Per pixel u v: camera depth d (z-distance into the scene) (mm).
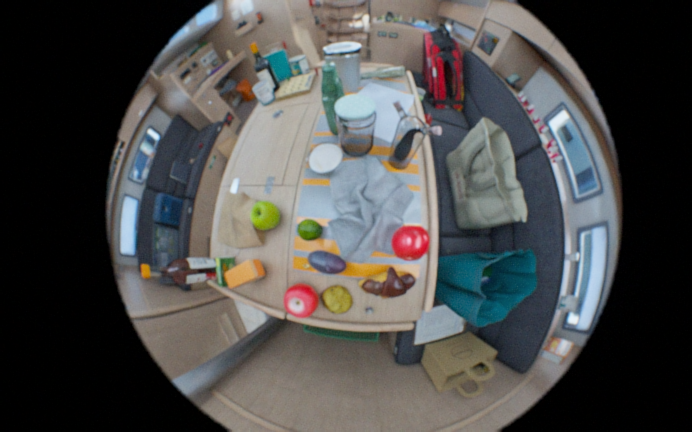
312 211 361
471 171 500
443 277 433
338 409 184
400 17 520
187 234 626
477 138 426
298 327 785
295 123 426
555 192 242
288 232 349
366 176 368
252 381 189
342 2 661
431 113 782
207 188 871
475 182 474
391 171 388
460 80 628
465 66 617
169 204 454
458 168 587
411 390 284
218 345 412
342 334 730
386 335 805
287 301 250
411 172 390
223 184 376
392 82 489
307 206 364
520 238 431
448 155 670
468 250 598
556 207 237
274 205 329
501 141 425
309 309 251
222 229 337
